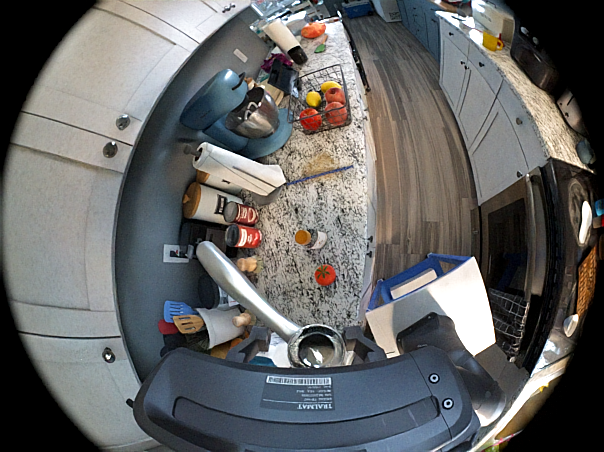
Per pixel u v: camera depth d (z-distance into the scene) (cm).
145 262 43.6
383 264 117.4
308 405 5.3
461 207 90.2
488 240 57.0
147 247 44.7
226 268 14.8
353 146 46.9
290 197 55.9
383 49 131.1
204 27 21.7
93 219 14.1
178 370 6.1
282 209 56.8
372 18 141.7
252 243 55.8
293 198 55.2
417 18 60.6
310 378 7.0
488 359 30.3
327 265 43.5
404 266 109.0
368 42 143.4
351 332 11.7
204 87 37.4
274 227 57.5
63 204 8.4
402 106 119.7
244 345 10.3
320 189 50.7
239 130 49.9
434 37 60.7
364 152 45.2
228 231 53.6
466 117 67.7
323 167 51.2
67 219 9.3
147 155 42.1
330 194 48.8
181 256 50.2
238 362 8.1
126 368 13.3
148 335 38.7
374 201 100.1
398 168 119.7
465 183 88.9
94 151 12.5
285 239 54.5
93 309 11.8
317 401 5.5
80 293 10.3
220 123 54.8
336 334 11.7
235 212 53.0
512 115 22.3
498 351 25.8
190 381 5.7
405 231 112.3
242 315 53.9
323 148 52.1
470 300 33.7
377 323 49.1
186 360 7.1
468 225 85.9
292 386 6.5
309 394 6.0
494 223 52.1
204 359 7.6
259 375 7.2
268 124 52.0
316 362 11.6
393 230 117.1
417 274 86.3
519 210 29.9
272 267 55.6
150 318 41.5
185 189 58.4
